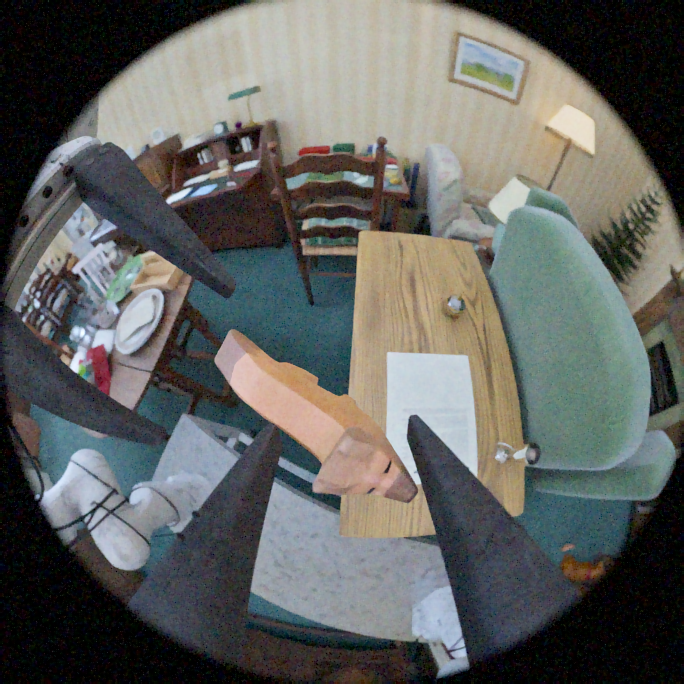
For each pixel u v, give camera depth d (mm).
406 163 1185
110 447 921
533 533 682
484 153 1148
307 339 1350
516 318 520
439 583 321
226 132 1000
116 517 140
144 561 126
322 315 1432
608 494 157
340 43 533
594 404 211
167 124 848
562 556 503
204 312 1476
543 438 355
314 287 1548
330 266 1647
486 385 467
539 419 385
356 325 555
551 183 989
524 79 436
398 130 1144
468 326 546
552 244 317
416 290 604
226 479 56
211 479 475
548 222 326
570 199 1164
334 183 695
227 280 76
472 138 1066
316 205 797
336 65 699
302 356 1297
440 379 480
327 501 915
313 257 1537
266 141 1063
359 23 373
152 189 52
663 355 586
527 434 429
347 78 795
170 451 501
